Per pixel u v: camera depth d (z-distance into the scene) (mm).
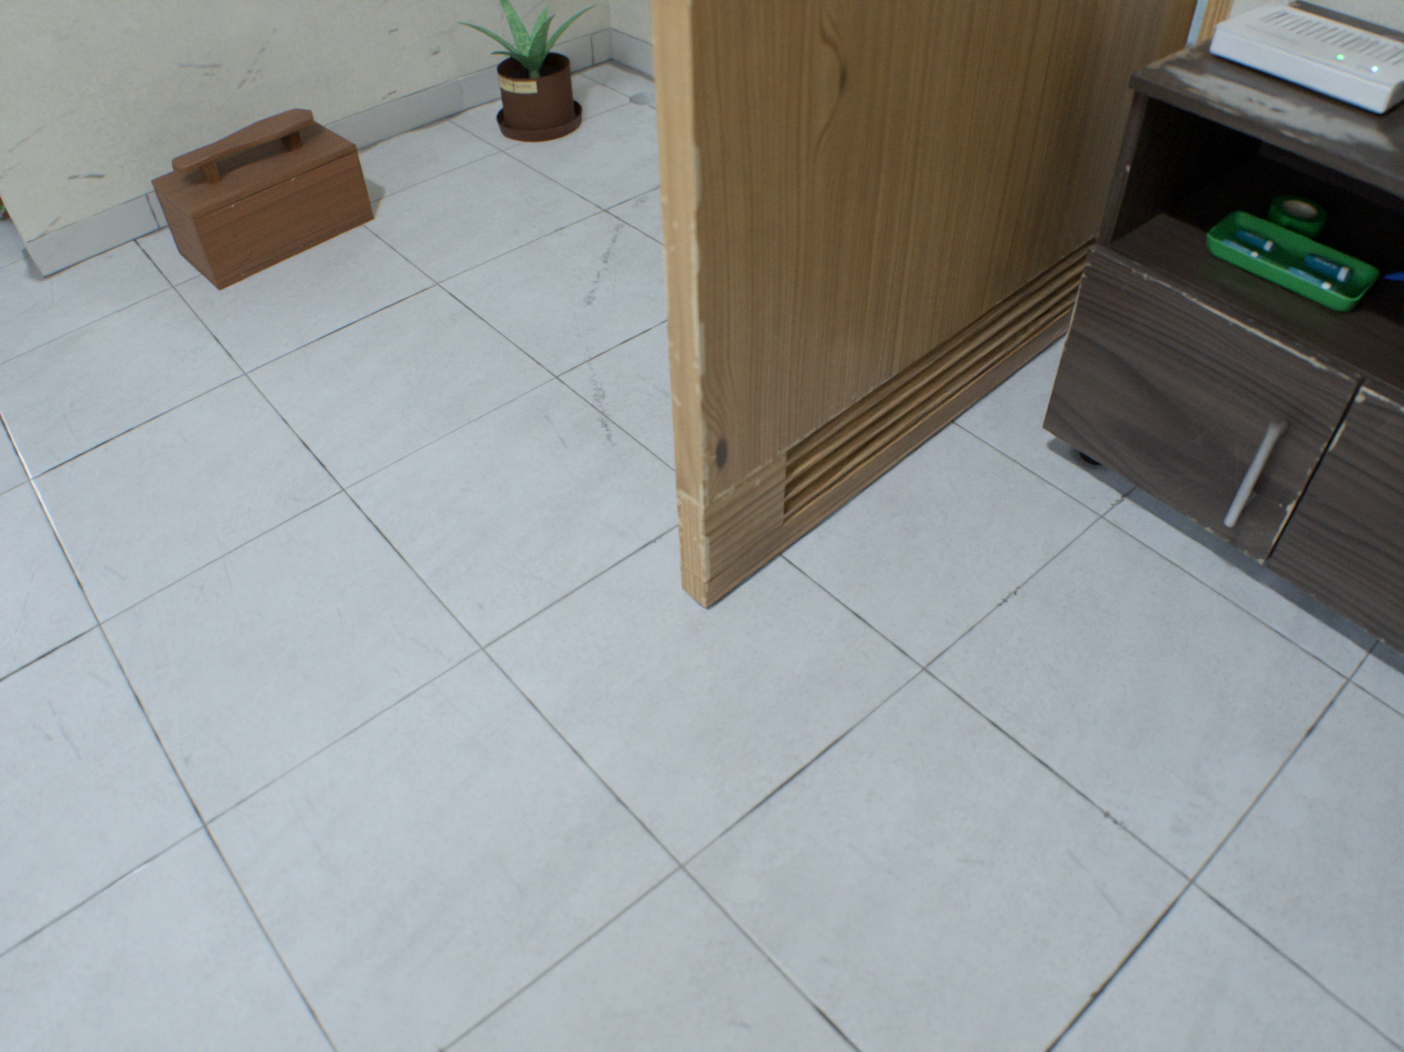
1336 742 976
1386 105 844
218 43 1643
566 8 2066
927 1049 791
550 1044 800
